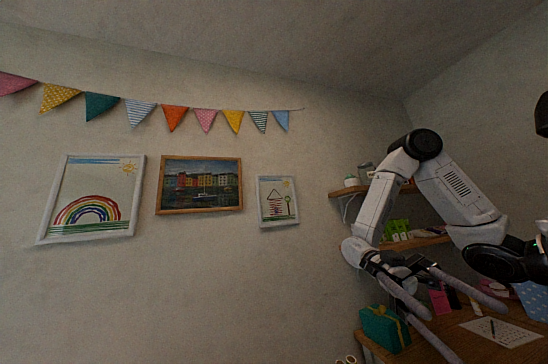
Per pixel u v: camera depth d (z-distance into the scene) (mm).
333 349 726
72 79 767
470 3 862
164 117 838
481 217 410
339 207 975
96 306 557
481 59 1095
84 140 702
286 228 839
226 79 1035
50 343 504
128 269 611
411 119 1504
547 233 345
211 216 753
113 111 775
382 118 1393
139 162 714
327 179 1016
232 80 1046
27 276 534
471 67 1139
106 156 685
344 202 998
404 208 1130
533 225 917
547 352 562
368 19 890
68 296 546
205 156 806
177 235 691
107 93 793
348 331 768
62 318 527
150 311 592
